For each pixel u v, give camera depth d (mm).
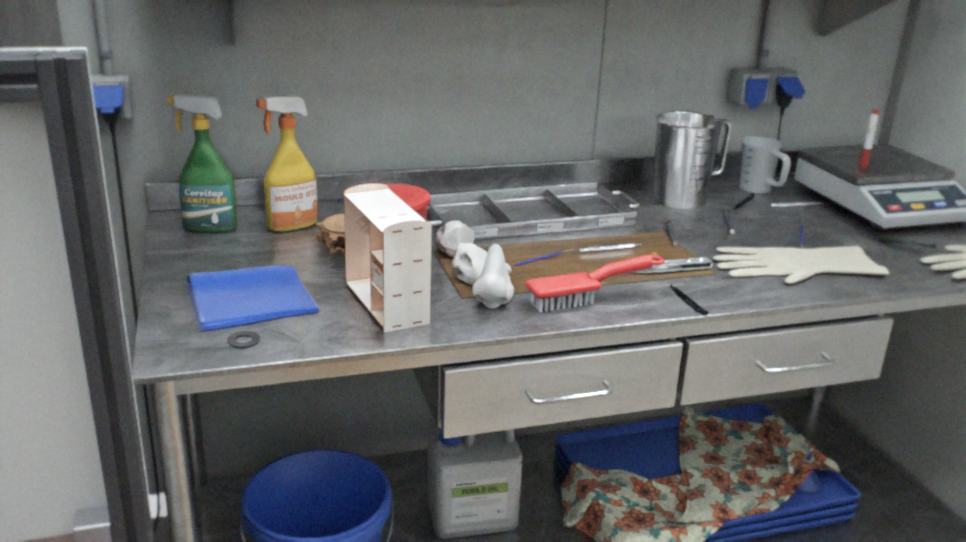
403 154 2060
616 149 2213
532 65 2063
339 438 2321
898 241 1889
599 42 2087
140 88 1841
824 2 2214
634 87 2159
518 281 1646
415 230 1407
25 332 958
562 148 2170
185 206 1780
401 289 1437
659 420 2352
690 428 2354
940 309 2274
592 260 1748
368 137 2021
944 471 2307
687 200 2032
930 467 2353
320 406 2266
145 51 1816
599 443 2284
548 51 2061
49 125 845
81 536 1034
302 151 1990
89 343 942
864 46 2298
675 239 1836
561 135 2155
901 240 1887
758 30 2193
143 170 1909
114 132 1786
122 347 955
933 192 2016
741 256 1775
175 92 1864
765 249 1796
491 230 1826
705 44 2167
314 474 1935
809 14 2215
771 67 2245
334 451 1920
